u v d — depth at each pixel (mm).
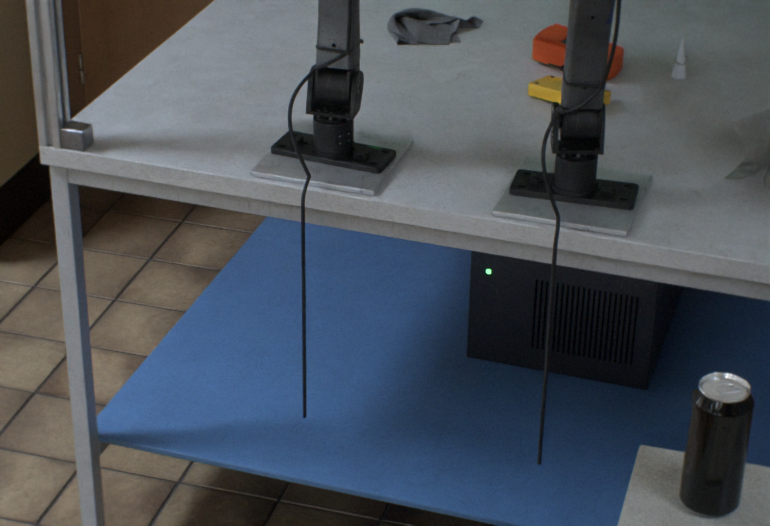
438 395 3191
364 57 3094
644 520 1840
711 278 2490
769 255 2464
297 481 2961
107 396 3581
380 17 3272
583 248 2522
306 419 3115
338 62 2625
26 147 4185
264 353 3310
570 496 2925
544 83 2935
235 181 2659
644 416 3142
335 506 3264
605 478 2972
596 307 3166
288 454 3018
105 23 4204
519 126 2842
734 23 3276
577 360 3233
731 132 2835
